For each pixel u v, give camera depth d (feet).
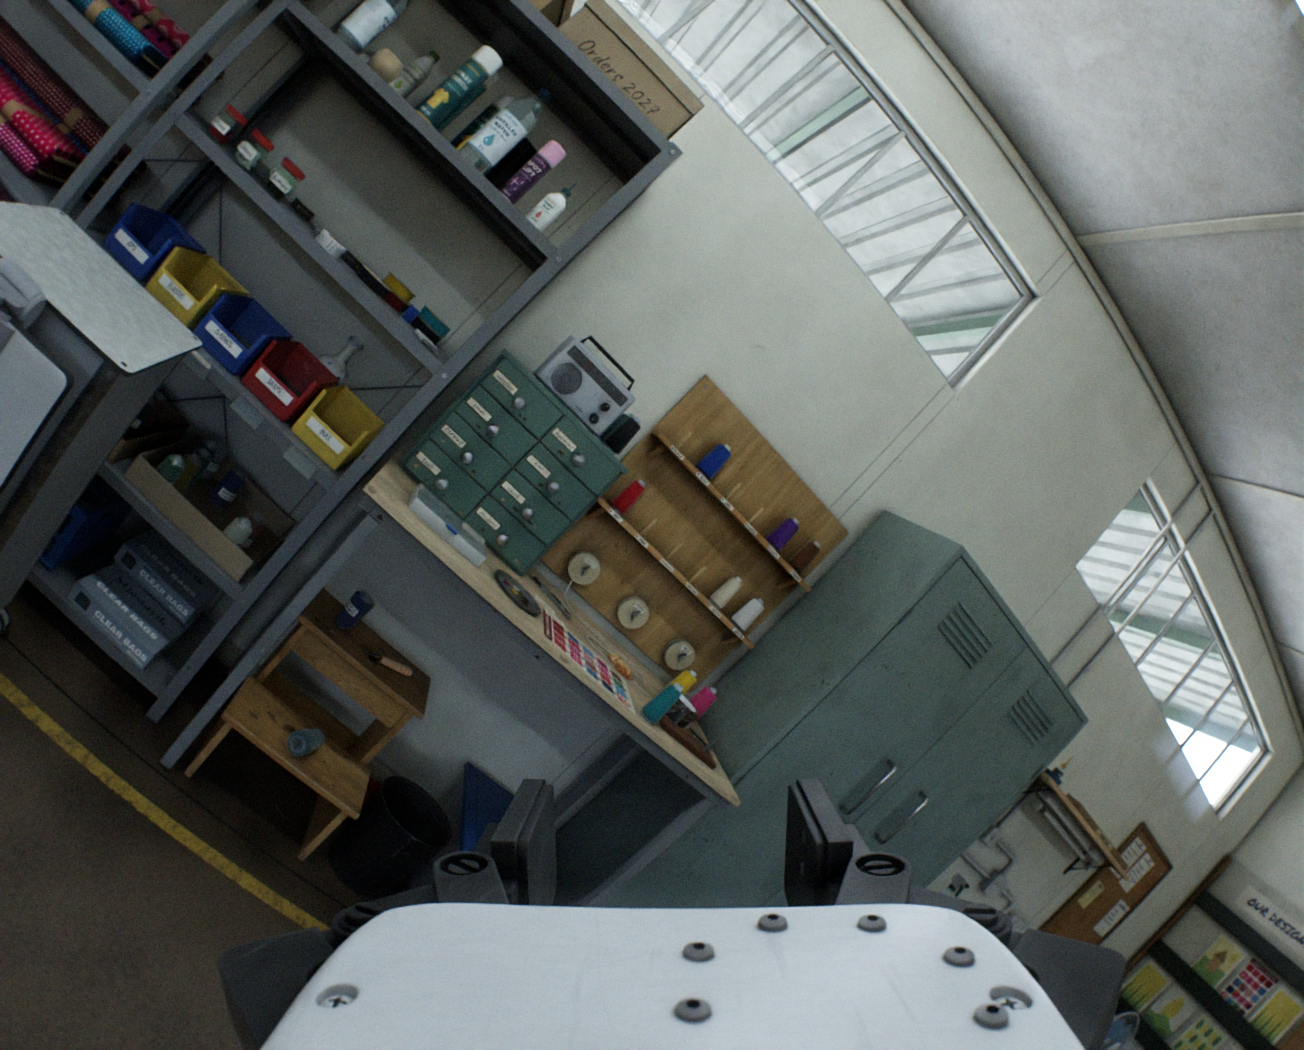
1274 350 5.995
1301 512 7.236
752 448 7.402
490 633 7.411
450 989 0.263
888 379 7.540
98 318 3.355
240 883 4.911
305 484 6.760
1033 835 9.528
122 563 5.822
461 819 6.520
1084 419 8.100
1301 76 3.670
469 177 5.009
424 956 0.291
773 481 7.519
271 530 6.633
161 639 5.585
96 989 3.245
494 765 7.752
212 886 4.660
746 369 7.256
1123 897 10.376
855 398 7.522
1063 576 8.541
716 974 0.274
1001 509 8.146
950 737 6.861
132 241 4.812
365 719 7.386
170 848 4.611
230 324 5.705
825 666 6.685
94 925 3.582
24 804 3.790
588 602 7.470
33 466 3.216
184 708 5.945
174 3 5.449
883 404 7.592
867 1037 0.225
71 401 3.200
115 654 5.290
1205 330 6.740
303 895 5.354
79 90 5.458
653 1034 0.232
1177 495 8.651
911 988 0.256
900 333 7.449
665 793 7.083
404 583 7.144
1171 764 9.853
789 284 7.135
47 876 3.553
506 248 6.605
